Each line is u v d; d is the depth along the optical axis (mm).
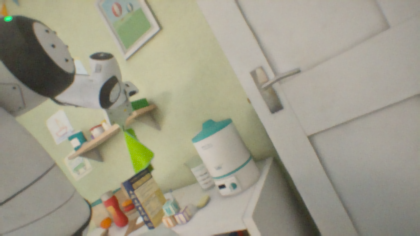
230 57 705
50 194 221
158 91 1074
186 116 1045
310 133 669
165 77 1036
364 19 560
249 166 748
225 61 896
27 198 203
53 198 222
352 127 632
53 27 1262
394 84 558
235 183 716
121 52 1083
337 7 575
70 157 1276
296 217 814
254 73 684
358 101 599
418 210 619
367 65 570
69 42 1240
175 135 1102
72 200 243
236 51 693
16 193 205
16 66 234
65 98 621
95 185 1505
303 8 606
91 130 1181
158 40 999
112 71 670
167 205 736
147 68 1065
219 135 723
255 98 707
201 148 748
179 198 1002
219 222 620
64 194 236
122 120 859
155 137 1161
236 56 697
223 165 728
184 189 1094
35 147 230
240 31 673
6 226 190
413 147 587
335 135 655
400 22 524
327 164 685
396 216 645
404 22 521
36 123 1607
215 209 710
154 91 1084
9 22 236
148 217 808
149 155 907
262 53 664
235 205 665
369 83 579
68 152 1535
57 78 264
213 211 703
